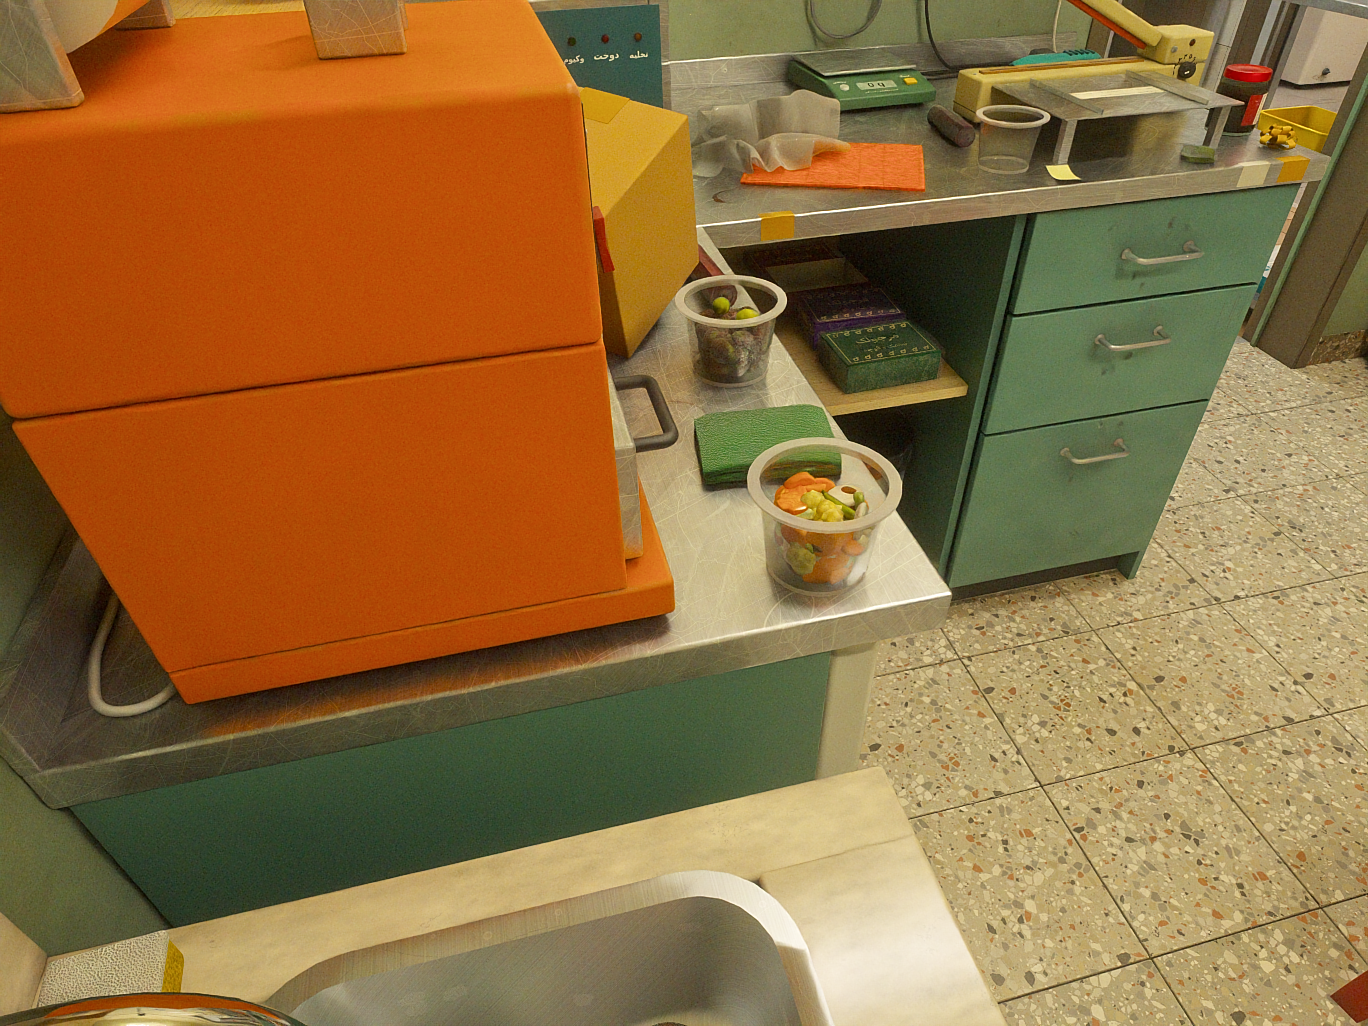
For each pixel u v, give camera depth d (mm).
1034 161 1285
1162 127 1409
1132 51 4182
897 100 1507
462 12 482
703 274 930
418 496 456
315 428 418
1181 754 1531
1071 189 1208
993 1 1698
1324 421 2339
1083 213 1251
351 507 451
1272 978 1238
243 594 468
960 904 1330
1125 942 1281
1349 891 1334
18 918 466
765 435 700
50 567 547
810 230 1151
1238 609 1803
